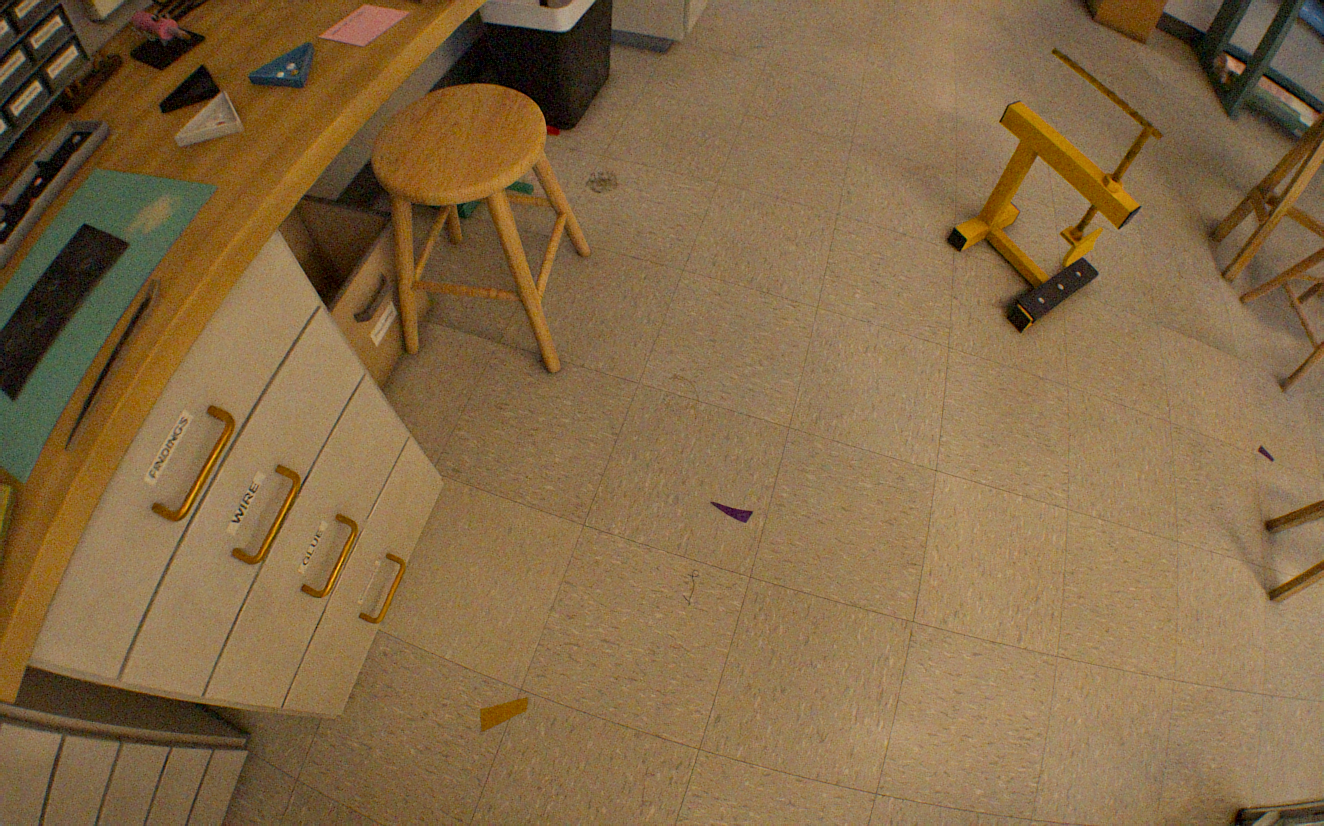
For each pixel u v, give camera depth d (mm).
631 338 1321
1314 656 964
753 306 1371
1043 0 2307
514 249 1039
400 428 865
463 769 912
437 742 930
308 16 626
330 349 657
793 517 1144
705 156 1605
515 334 1318
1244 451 1229
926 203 1559
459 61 1657
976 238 1473
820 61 1864
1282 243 1637
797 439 1220
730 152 1617
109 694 636
